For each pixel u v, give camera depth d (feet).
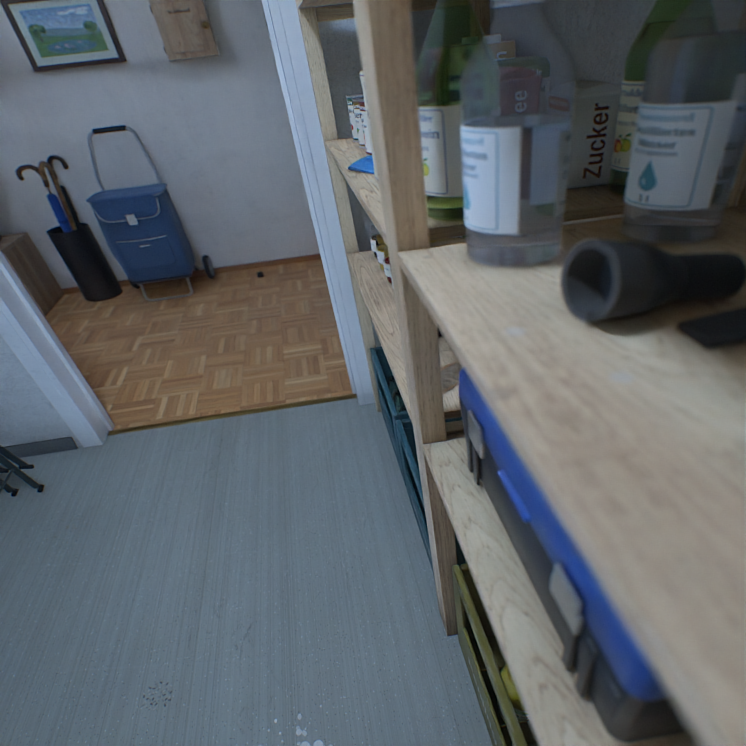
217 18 8.253
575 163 2.274
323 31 4.003
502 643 1.657
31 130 8.852
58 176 9.350
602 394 1.042
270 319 8.723
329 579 4.340
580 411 1.004
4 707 3.704
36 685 3.817
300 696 3.574
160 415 6.628
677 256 1.256
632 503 0.803
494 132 1.386
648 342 1.190
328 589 4.261
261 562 4.552
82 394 6.008
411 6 3.803
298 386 6.892
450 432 2.659
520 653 1.624
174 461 5.829
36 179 9.331
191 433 6.240
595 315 1.237
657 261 1.175
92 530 5.064
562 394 1.055
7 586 4.596
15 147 8.975
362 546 4.593
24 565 4.778
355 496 5.111
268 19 4.101
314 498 5.141
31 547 4.954
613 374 1.097
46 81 8.455
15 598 4.481
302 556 4.564
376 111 1.613
